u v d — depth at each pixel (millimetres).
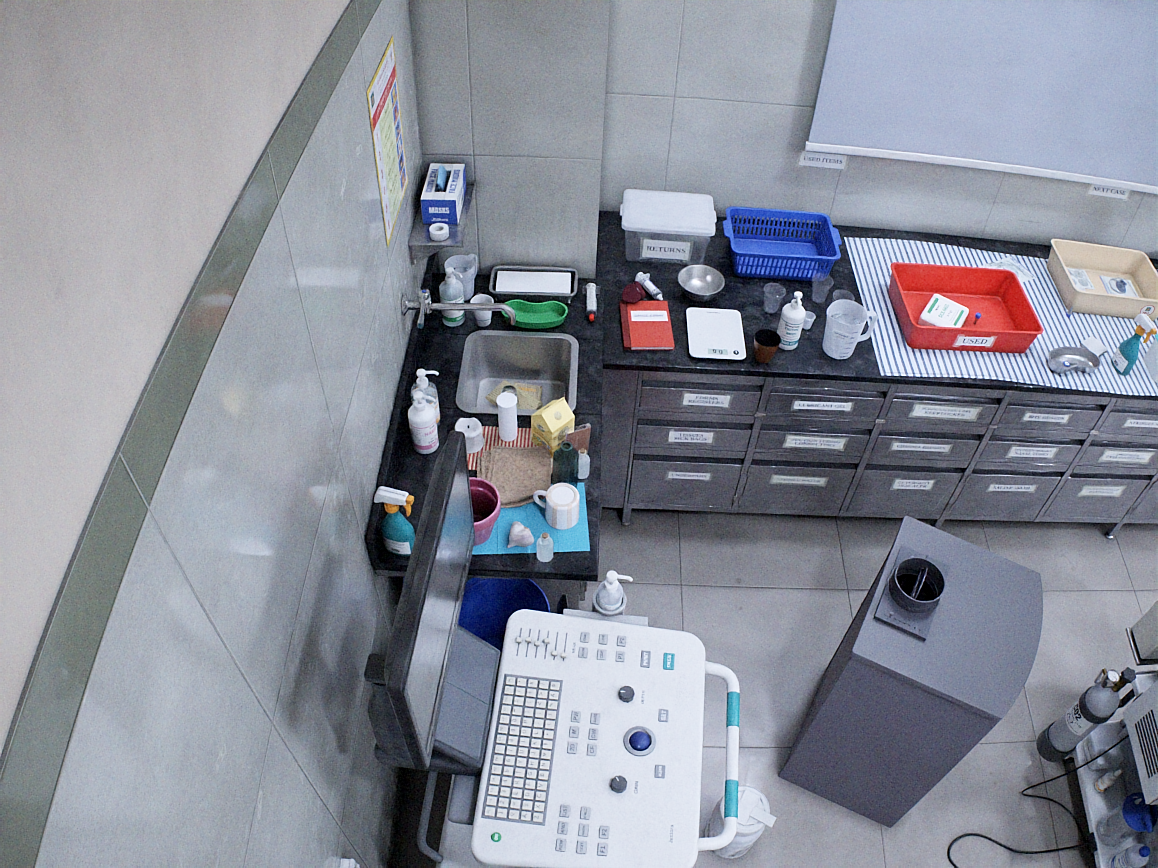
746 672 2922
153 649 987
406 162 2339
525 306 2747
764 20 2595
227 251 1173
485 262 2852
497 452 2378
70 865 764
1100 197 2968
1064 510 3147
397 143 2198
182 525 1071
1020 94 2639
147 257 950
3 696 685
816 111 2760
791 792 2647
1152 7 2341
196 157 1055
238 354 1242
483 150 2541
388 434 2293
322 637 1738
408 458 2378
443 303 2412
